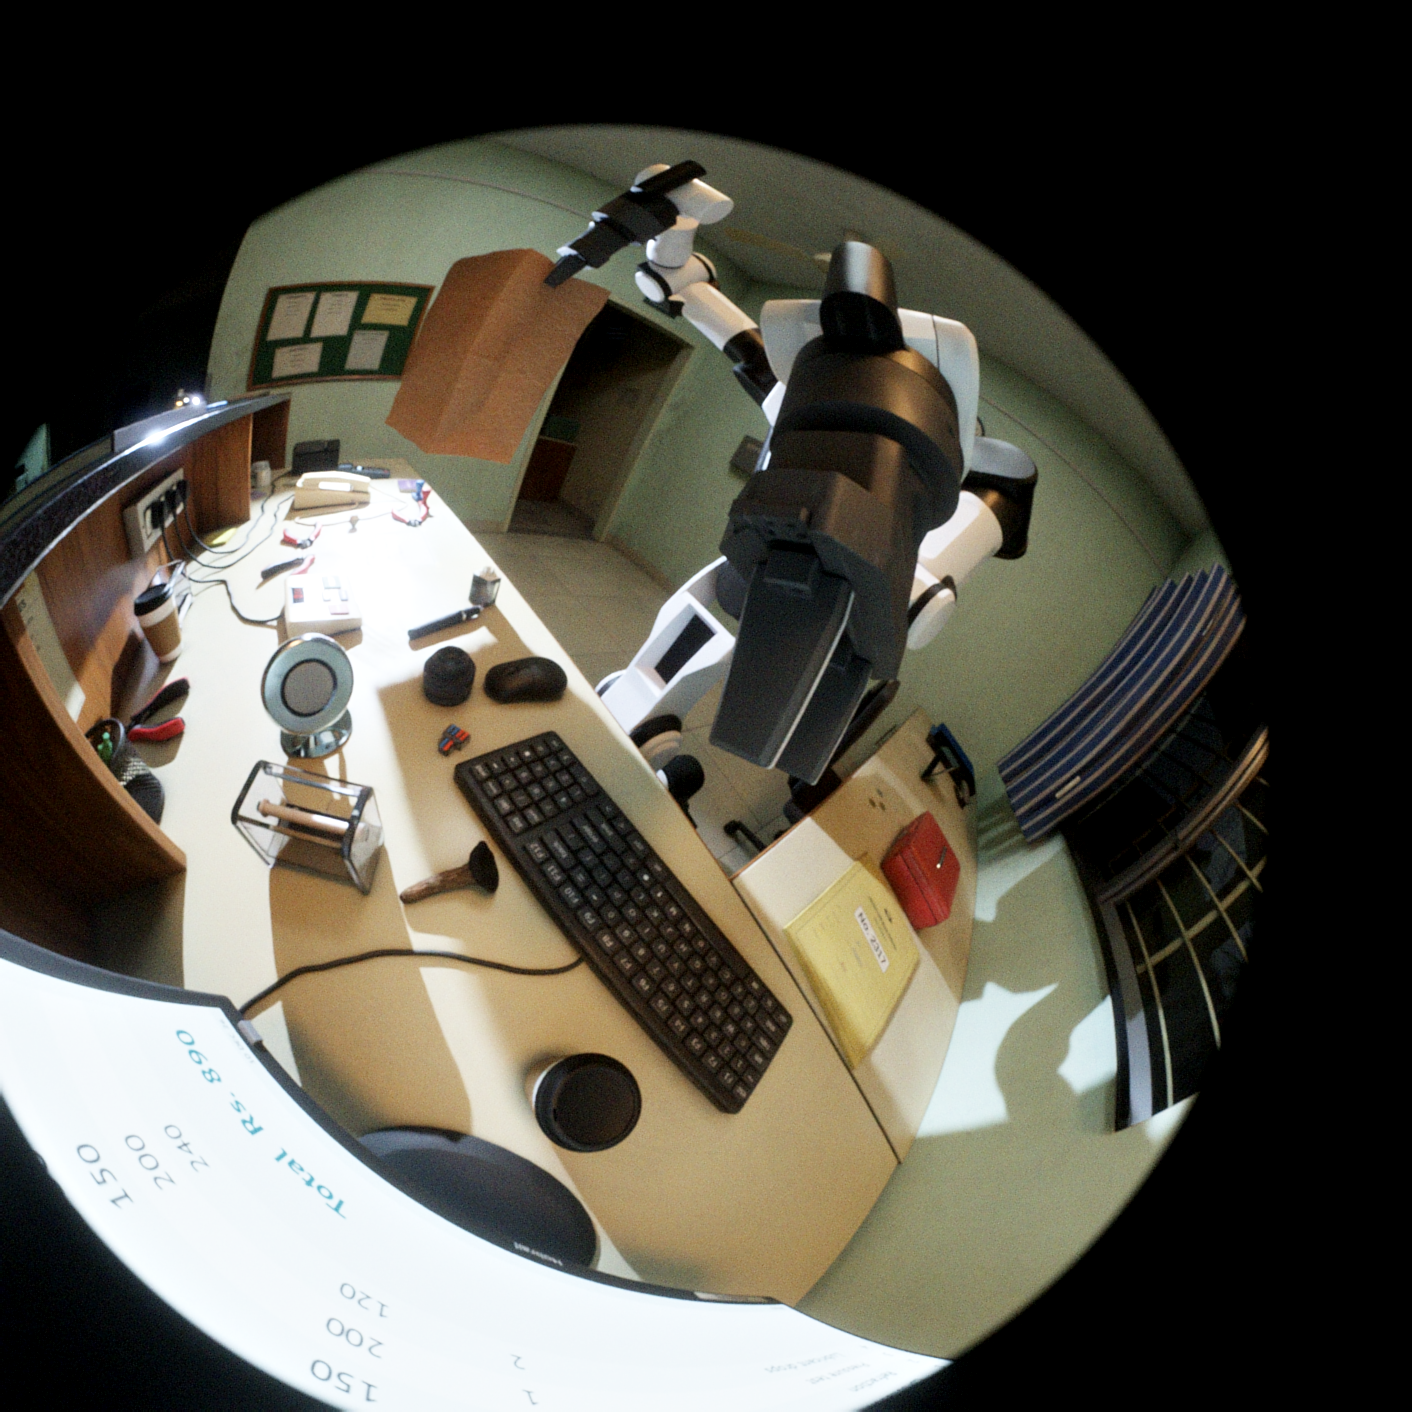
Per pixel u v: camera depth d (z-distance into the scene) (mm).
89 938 104
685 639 645
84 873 104
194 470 285
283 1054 177
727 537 93
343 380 914
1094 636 653
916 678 1652
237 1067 81
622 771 465
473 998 268
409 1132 181
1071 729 578
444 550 632
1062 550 637
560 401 2885
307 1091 169
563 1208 174
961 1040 393
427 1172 161
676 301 265
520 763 387
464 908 307
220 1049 80
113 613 172
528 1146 210
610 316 1852
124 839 132
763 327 85
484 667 479
